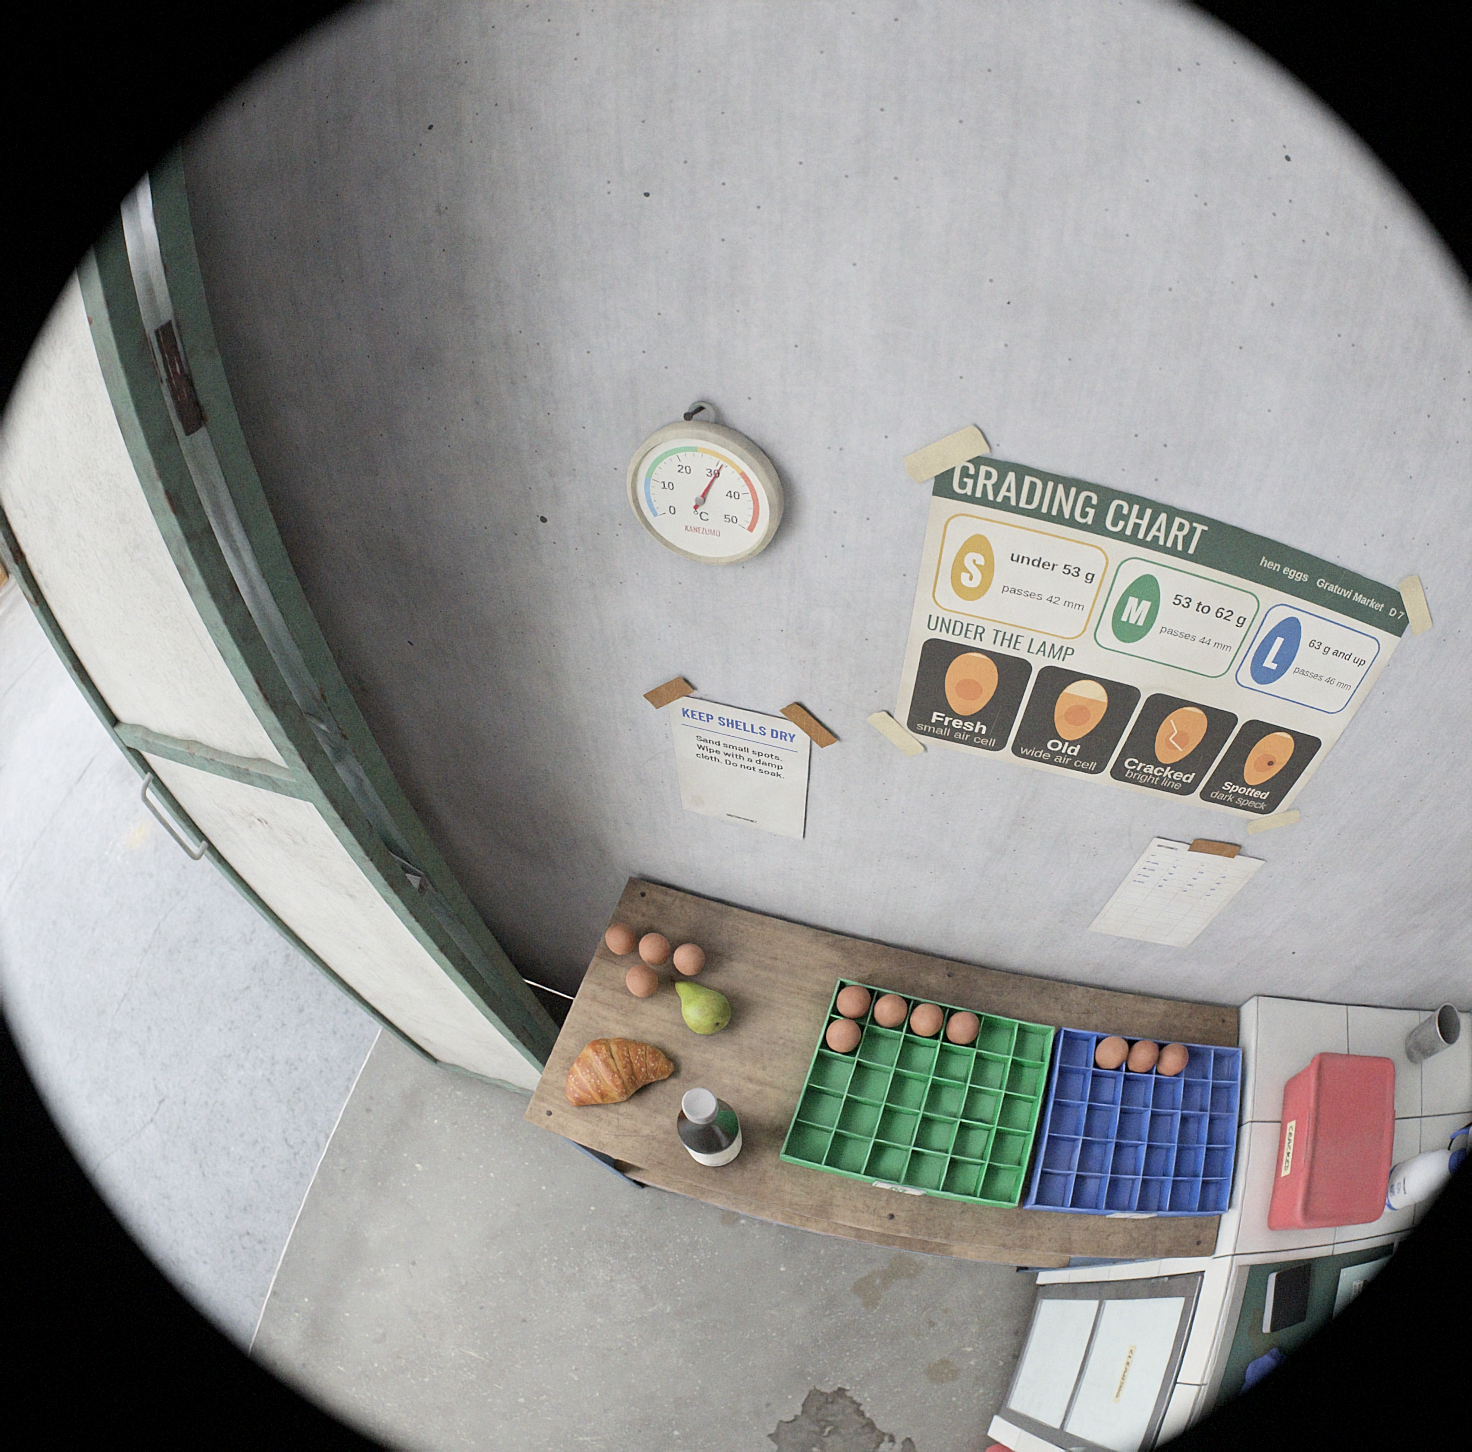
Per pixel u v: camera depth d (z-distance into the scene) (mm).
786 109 337
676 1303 1224
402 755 1063
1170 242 326
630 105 351
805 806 833
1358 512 391
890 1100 846
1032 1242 703
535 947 1513
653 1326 1180
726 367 488
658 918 1023
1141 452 436
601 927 1290
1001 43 267
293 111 355
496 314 494
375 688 946
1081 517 487
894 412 478
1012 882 827
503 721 897
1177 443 421
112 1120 1236
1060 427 446
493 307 490
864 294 421
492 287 477
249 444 666
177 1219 1104
